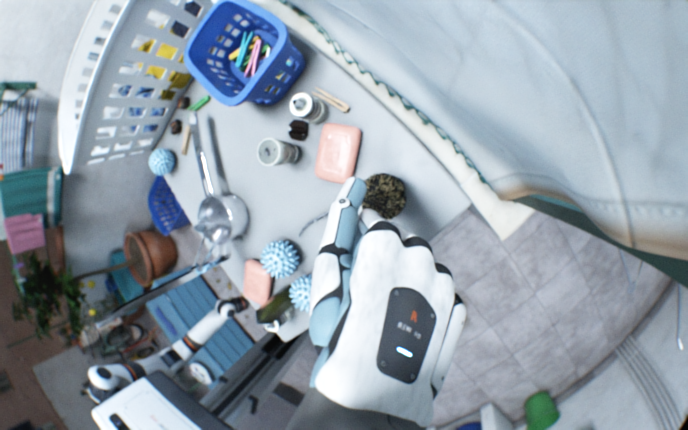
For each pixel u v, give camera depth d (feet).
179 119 1.722
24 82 1.092
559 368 3.423
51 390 3.911
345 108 1.288
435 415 4.606
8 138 1.120
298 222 1.474
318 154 1.291
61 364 5.678
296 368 5.691
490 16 0.343
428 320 0.333
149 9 0.838
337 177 1.268
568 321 3.350
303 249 1.489
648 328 2.012
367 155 1.288
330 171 1.272
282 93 1.338
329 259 0.395
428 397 0.263
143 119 1.483
